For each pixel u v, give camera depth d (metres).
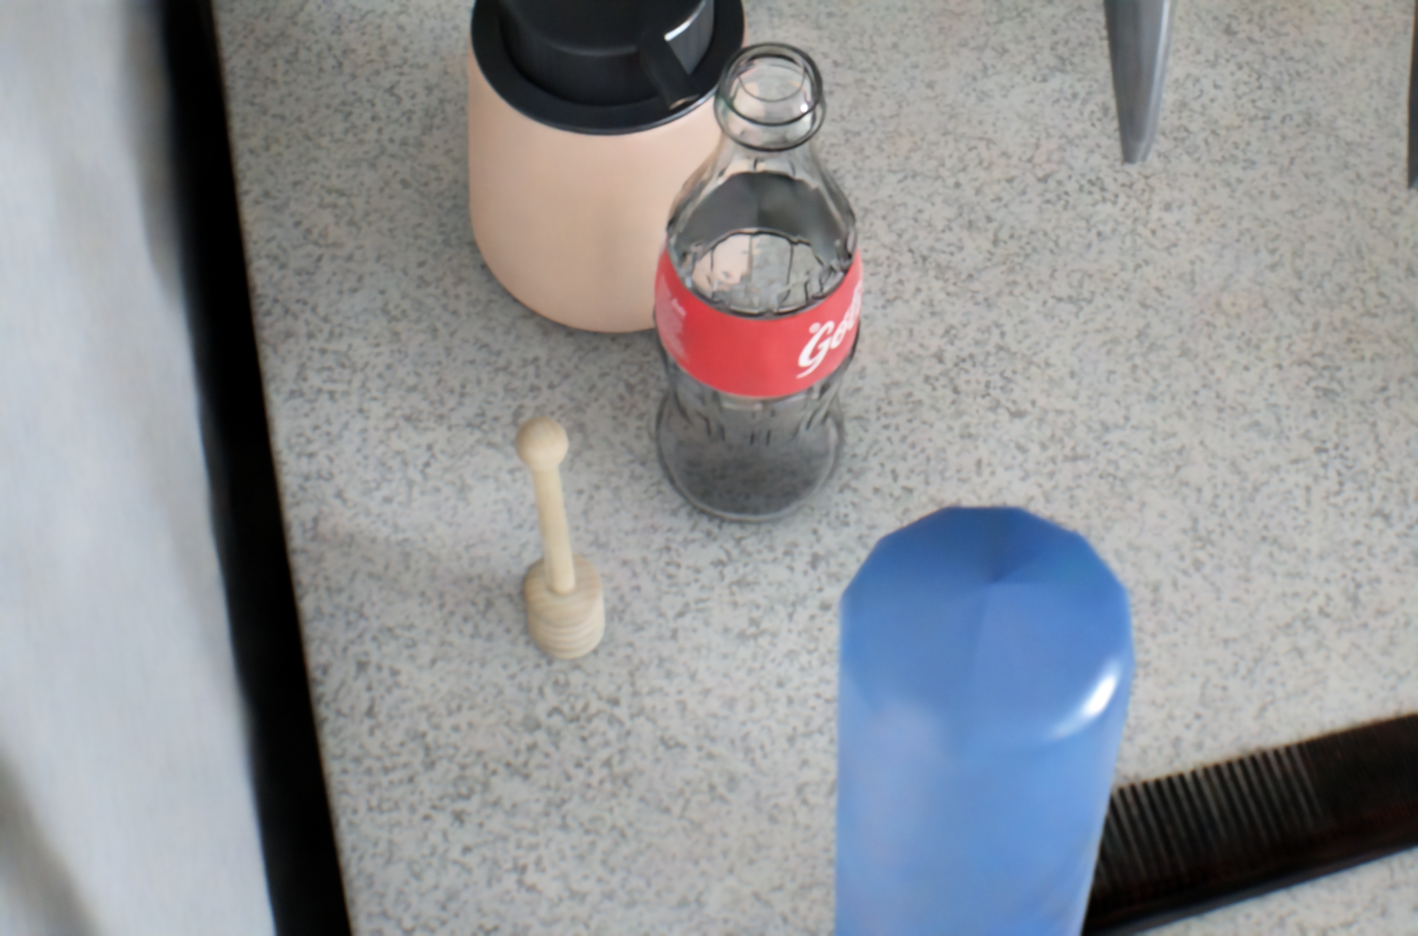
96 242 0.498
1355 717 0.601
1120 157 0.714
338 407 0.642
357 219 0.683
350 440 0.636
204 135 0.868
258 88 0.711
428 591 0.609
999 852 0.204
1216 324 0.678
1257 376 0.667
